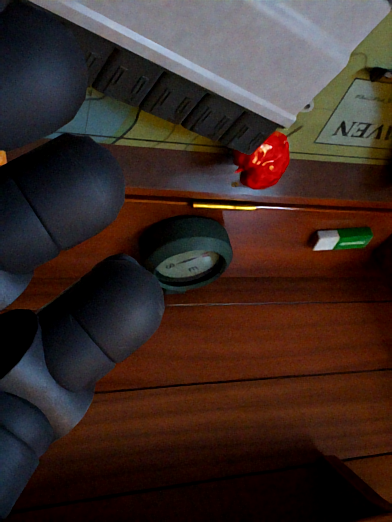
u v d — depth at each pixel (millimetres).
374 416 562
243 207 483
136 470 454
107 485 440
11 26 72
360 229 563
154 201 460
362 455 531
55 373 100
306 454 512
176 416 492
